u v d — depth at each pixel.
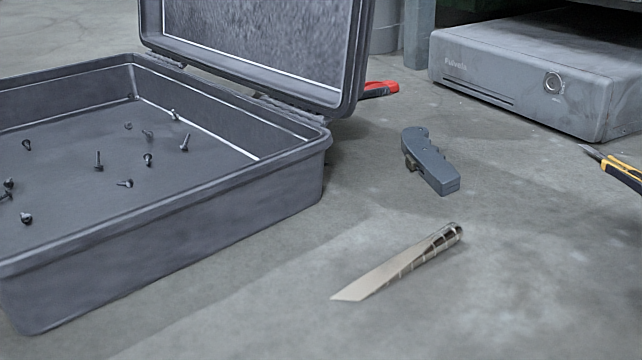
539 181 0.605
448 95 0.868
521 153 0.670
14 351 0.407
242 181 0.481
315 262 0.490
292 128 0.593
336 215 0.559
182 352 0.399
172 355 0.397
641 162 0.636
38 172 0.659
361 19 0.514
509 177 0.617
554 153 0.666
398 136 0.732
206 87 0.720
